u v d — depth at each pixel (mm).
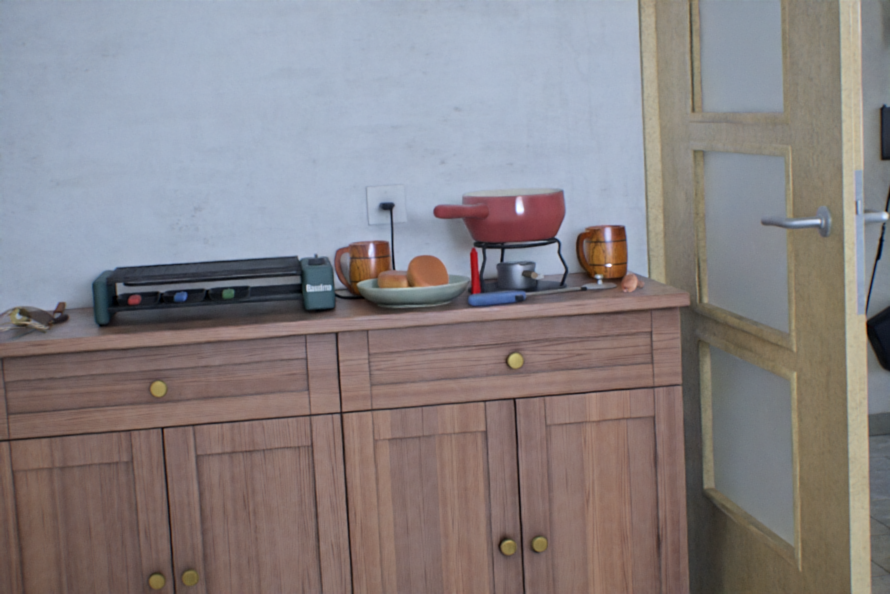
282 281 3393
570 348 3056
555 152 3451
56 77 3269
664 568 3133
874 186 5463
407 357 3008
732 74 3008
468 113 3411
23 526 2934
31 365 2894
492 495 3060
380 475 3028
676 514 3123
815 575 2709
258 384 2970
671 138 3367
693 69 3196
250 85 3332
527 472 3065
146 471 2950
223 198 3352
